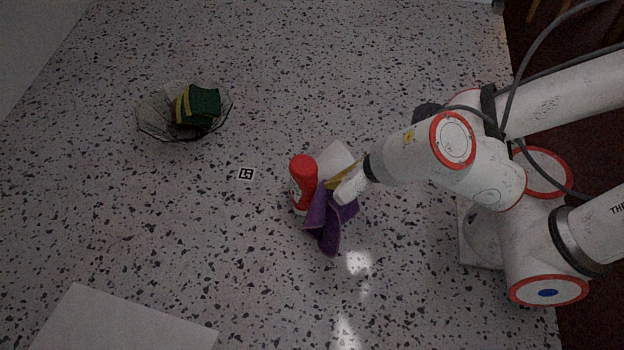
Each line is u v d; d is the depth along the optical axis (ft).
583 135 7.364
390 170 2.231
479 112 2.268
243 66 4.365
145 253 3.188
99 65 4.364
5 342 2.823
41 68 4.313
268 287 3.044
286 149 3.755
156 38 4.613
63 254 3.181
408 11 4.908
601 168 6.965
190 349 2.802
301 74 4.301
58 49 4.503
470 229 3.152
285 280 3.074
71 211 3.390
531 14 8.997
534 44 2.122
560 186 2.399
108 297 2.996
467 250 3.171
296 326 2.890
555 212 2.389
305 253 3.194
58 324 2.890
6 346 2.809
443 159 1.968
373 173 2.341
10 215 3.367
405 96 4.131
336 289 3.037
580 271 2.273
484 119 2.261
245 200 3.455
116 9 4.906
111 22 4.768
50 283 3.053
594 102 2.117
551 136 7.349
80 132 3.855
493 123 2.245
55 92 4.142
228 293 3.017
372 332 2.870
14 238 3.253
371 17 4.841
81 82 4.222
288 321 2.909
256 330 2.874
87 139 3.809
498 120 2.298
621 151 7.167
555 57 8.517
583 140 7.301
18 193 3.483
